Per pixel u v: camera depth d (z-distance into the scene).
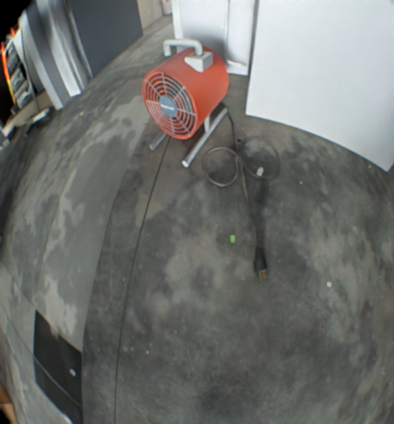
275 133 0.632
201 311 0.425
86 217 0.514
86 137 0.663
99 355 0.367
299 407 0.318
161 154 0.593
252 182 0.550
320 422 0.284
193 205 0.523
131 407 0.320
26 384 0.234
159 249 0.479
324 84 0.446
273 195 0.535
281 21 0.317
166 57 0.925
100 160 0.599
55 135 0.718
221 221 0.506
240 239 0.488
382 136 0.475
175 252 0.476
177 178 0.556
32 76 0.581
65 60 0.597
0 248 0.454
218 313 0.423
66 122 0.749
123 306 0.423
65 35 0.454
